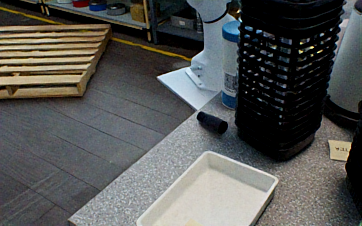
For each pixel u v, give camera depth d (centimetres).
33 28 339.1
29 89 263.3
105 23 382.6
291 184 57.7
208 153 59.2
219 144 66.3
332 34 52.6
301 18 46.2
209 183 57.5
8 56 288.7
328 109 71.7
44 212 170.4
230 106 75.4
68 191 181.4
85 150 208.3
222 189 56.4
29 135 220.7
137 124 228.8
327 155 63.4
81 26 341.8
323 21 49.1
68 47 301.1
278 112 56.0
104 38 322.6
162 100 252.3
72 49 321.7
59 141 215.4
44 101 253.4
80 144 212.7
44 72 285.4
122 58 310.1
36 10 422.3
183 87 123.4
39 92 259.5
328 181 58.1
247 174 56.6
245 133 64.8
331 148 64.0
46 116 237.7
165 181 58.6
